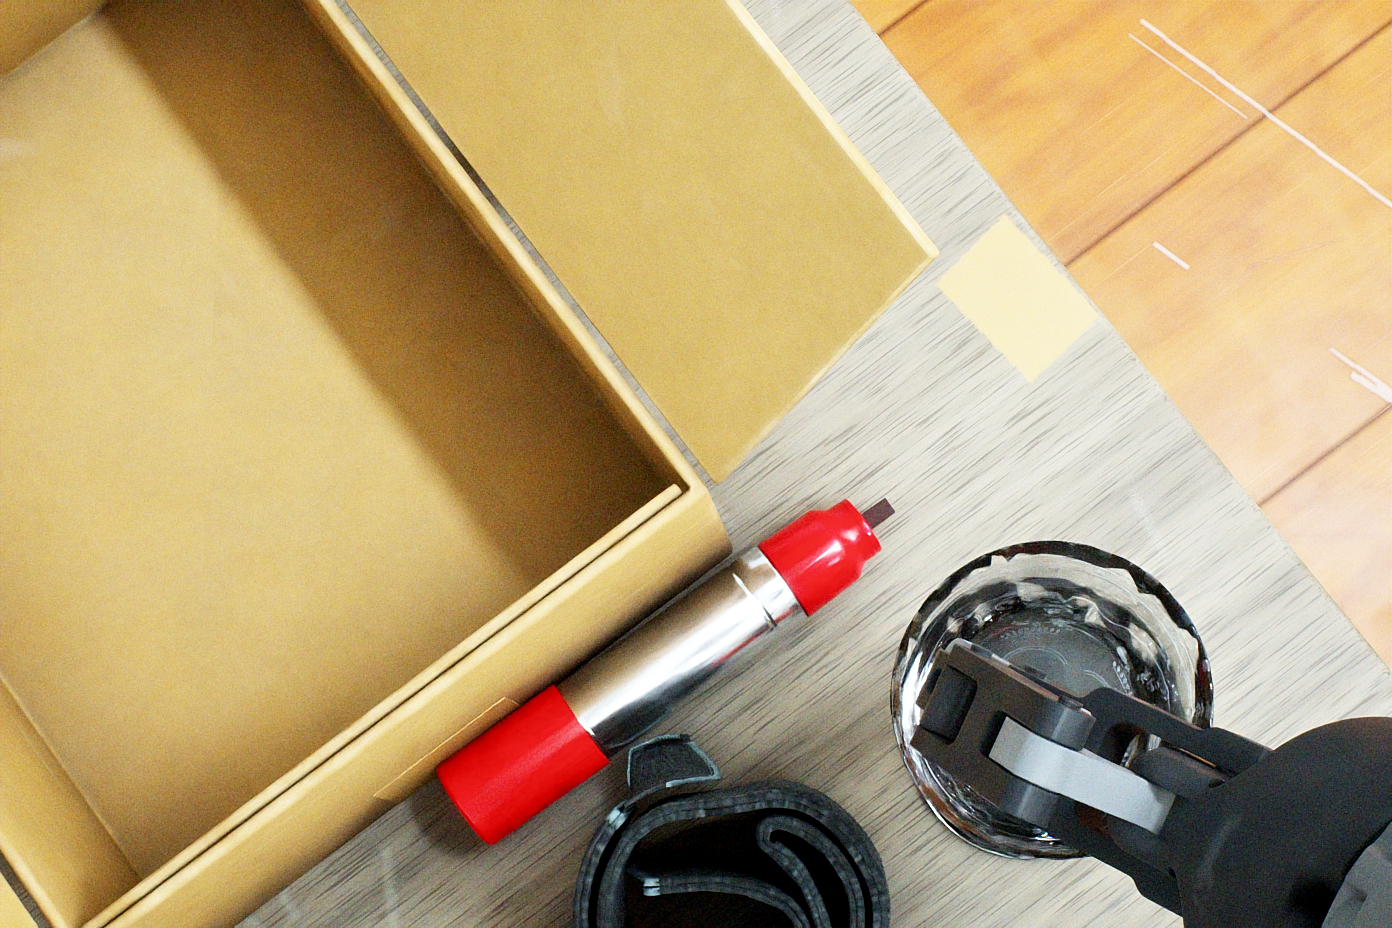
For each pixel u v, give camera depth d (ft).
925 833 2.777
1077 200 5.819
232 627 2.849
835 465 2.842
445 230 2.898
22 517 2.884
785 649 2.816
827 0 2.920
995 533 2.819
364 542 2.852
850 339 2.308
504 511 2.847
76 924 2.475
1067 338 2.844
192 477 2.877
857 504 2.834
